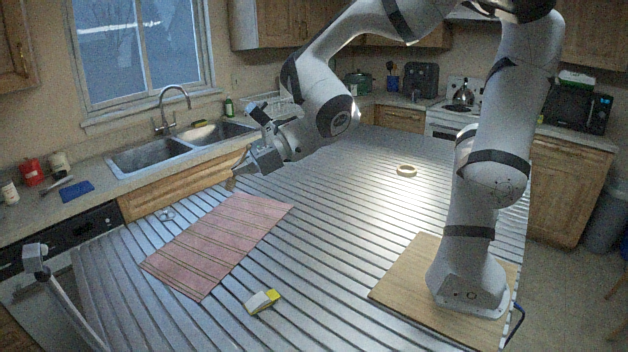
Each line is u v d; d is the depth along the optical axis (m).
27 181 0.966
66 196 0.865
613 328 1.012
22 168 0.934
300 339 0.527
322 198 1.057
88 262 0.718
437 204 0.976
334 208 0.991
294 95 0.513
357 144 1.600
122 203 0.995
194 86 1.786
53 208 0.799
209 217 0.953
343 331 0.541
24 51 0.728
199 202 1.058
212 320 0.581
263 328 0.553
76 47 1.114
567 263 1.540
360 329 0.545
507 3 0.303
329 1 1.964
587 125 1.351
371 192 1.082
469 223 0.499
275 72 2.191
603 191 1.471
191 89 1.752
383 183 1.146
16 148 0.977
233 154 1.380
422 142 1.605
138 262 0.736
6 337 0.663
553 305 1.266
